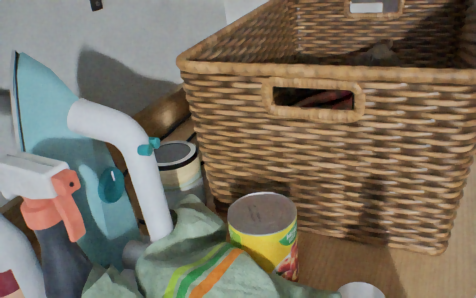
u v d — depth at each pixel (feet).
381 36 2.823
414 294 1.552
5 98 1.881
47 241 1.251
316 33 2.985
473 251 1.707
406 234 1.699
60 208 1.136
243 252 1.389
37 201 1.195
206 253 1.484
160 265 1.422
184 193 1.988
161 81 2.937
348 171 1.635
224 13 3.662
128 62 2.601
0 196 1.915
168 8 2.912
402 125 1.449
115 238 1.652
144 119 2.716
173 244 1.600
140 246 1.710
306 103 2.263
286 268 1.512
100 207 1.556
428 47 2.733
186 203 1.766
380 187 1.624
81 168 1.482
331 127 1.559
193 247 1.642
